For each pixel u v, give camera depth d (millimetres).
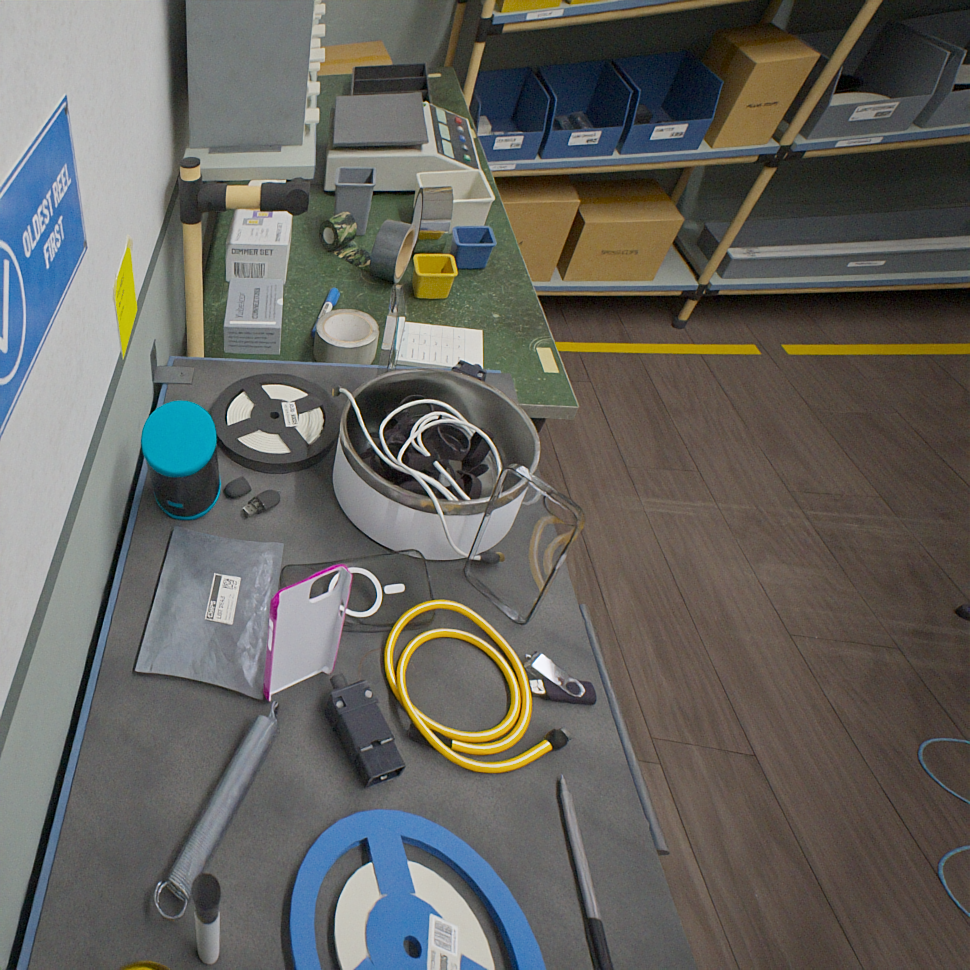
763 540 1797
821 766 1434
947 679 1530
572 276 2380
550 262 2362
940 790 1394
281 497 798
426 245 1247
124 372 795
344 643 661
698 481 1947
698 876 1324
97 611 748
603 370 2304
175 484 717
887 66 2042
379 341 1131
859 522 1805
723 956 1245
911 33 1994
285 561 736
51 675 597
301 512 779
